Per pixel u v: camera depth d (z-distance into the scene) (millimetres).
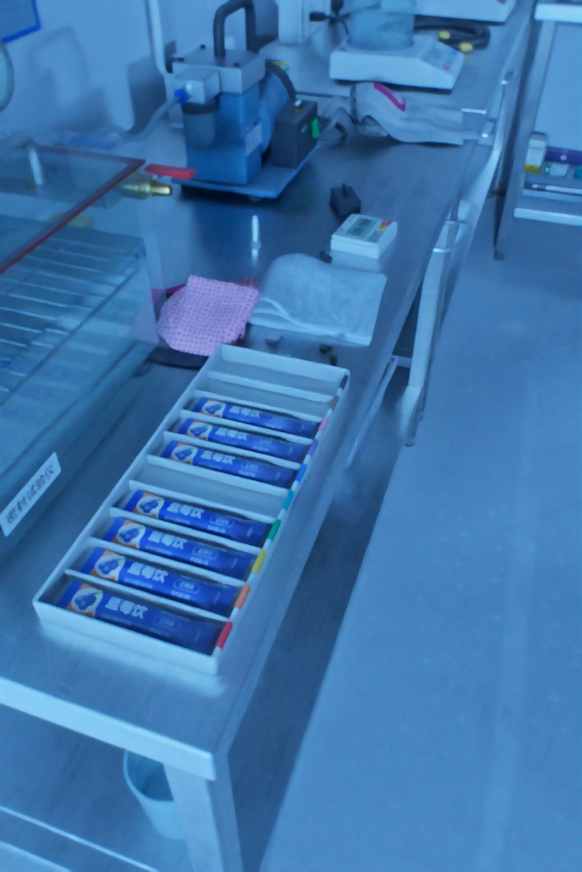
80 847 964
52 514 589
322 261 882
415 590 1515
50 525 580
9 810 1000
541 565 1564
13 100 1004
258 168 1057
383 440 1573
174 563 534
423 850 1141
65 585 531
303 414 662
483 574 1546
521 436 1879
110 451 645
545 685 1353
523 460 1812
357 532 1376
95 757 1054
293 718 1098
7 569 547
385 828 1166
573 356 2148
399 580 1535
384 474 1494
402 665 1384
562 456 1822
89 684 476
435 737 1278
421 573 1548
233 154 1004
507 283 2470
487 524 1652
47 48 1047
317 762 1246
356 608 1482
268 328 794
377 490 1459
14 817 993
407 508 1690
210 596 515
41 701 475
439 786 1215
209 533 562
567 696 1336
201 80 886
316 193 1065
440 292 1653
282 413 670
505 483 1751
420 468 1790
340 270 874
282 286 814
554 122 2799
